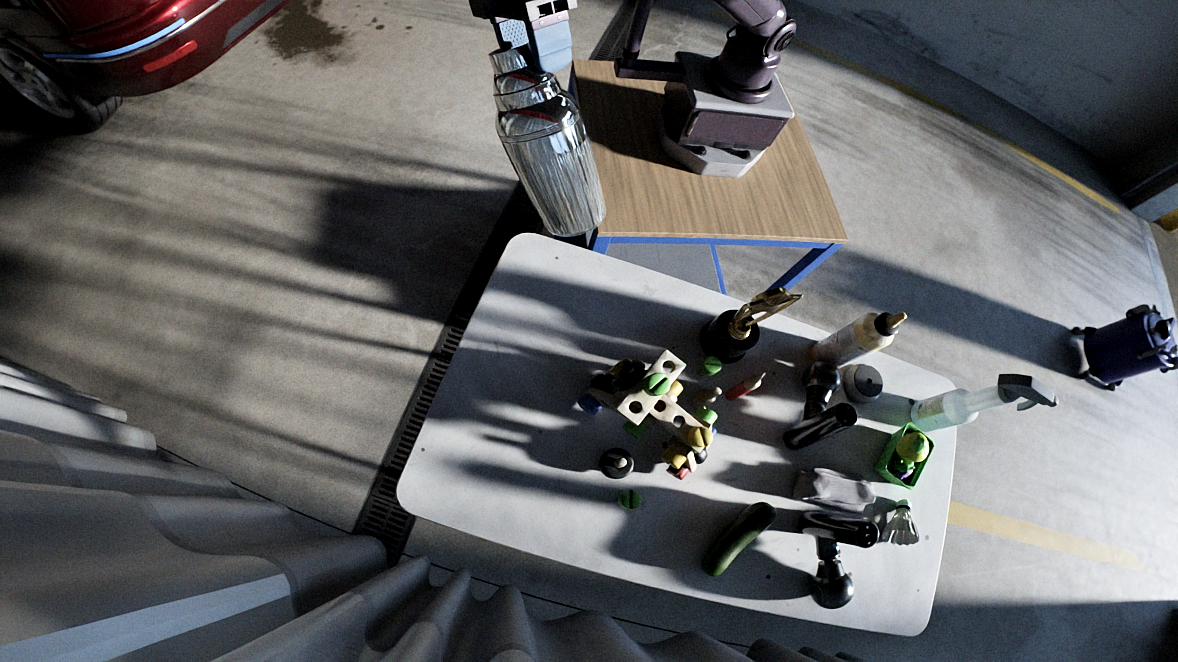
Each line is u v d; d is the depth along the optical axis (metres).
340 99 1.898
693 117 0.856
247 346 1.490
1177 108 1.974
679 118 0.904
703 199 0.956
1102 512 1.595
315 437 1.418
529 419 0.772
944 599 1.416
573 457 0.758
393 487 1.396
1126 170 2.494
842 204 1.976
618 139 0.989
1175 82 1.856
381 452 1.427
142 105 1.813
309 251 1.632
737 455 0.784
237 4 1.412
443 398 0.769
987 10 2.135
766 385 0.833
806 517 0.736
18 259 1.487
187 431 1.369
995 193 2.190
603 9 2.301
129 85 1.361
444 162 1.820
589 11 2.281
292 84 1.913
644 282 0.878
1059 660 1.346
